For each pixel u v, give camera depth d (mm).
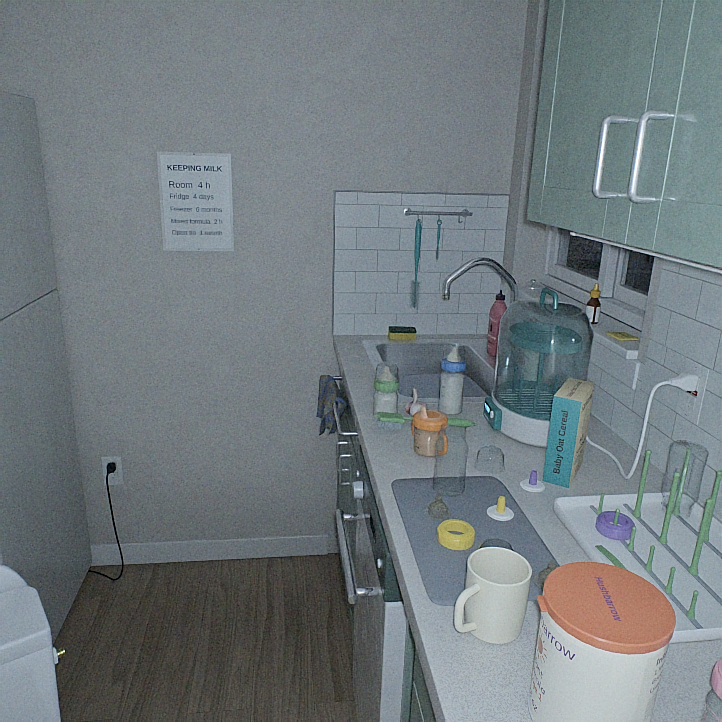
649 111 713
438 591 876
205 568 2348
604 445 1372
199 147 1938
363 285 2138
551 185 1038
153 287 2055
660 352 1264
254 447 2282
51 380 1922
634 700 605
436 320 2212
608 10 847
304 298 2132
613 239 840
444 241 2126
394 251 2115
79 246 1984
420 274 2152
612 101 842
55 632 1923
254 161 1972
